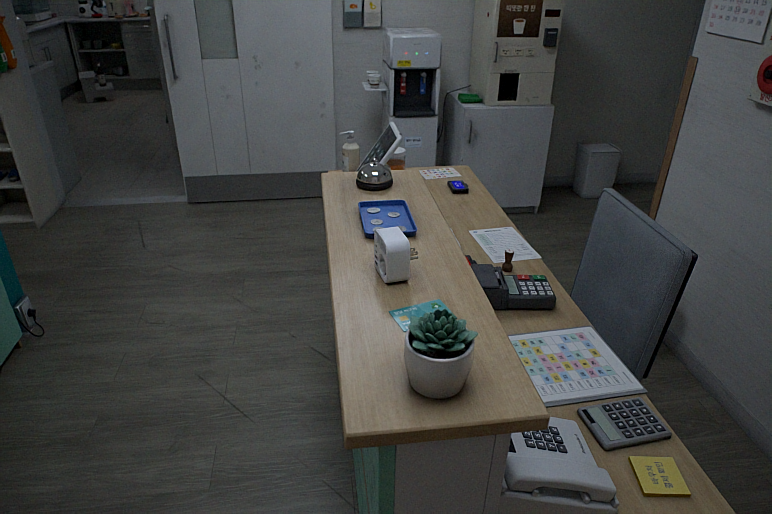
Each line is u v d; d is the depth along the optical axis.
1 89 2.992
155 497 1.703
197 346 2.370
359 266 0.917
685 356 2.271
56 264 2.981
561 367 1.141
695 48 2.113
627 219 1.514
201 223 3.449
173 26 3.168
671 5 3.524
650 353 1.435
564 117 3.812
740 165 1.923
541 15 3.023
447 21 3.401
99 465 1.807
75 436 1.914
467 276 0.892
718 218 2.049
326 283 2.835
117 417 1.999
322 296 2.727
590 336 1.235
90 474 1.774
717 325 2.084
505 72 3.154
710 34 2.026
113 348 2.350
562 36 3.536
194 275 2.893
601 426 0.983
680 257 1.309
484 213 1.829
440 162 3.858
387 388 0.660
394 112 3.230
